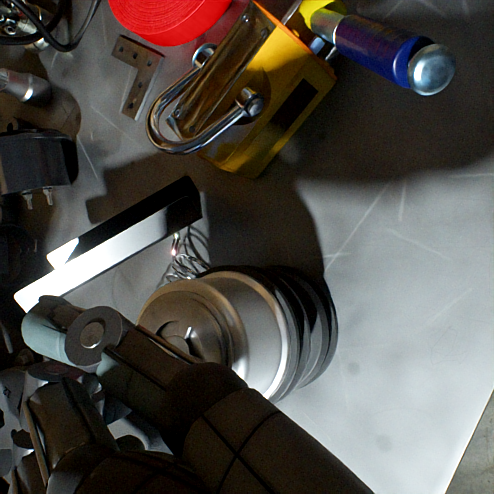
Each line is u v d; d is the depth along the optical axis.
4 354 0.435
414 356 0.295
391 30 0.205
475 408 0.276
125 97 0.428
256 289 0.267
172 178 0.397
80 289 0.447
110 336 0.140
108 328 0.142
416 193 0.298
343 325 0.318
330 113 0.329
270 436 0.107
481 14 0.284
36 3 0.499
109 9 0.444
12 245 0.501
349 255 0.318
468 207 0.283
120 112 0.431
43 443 0.134
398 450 0.297
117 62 0.435
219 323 0.229
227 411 0.114
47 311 0.155
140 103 0.413
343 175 0.323
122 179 0.426
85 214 0.448
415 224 0.298
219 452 0.105
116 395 0.135
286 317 0.262
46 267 0.472
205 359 0.229
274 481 0.098
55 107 0.476
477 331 0.278
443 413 0.285
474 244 0.281
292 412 0.334
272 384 0.259
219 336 0.226
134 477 0.104
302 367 0.275
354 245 0.317
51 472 0.119
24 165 0.405
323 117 0.332
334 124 0.328
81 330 0.144
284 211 0.344
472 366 0.278
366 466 0.306
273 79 0.290
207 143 0.290
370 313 0.309
